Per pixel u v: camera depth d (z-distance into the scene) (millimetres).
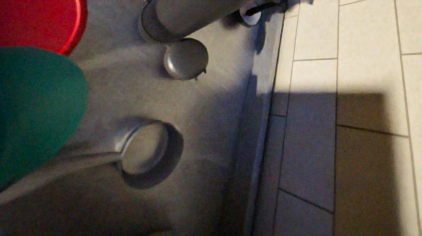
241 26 487
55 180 248
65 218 247
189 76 341
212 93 404
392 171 260
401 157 260
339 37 389
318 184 309
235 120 426
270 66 445
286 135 376
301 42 444
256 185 363
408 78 290
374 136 288
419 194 237
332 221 279
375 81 317
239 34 478
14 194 226
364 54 345
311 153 334
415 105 273
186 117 363
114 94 302
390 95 296
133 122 311
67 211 249
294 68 427
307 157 336
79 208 256
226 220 360
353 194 276
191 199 342
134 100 317
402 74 297
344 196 282
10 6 182
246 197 353
